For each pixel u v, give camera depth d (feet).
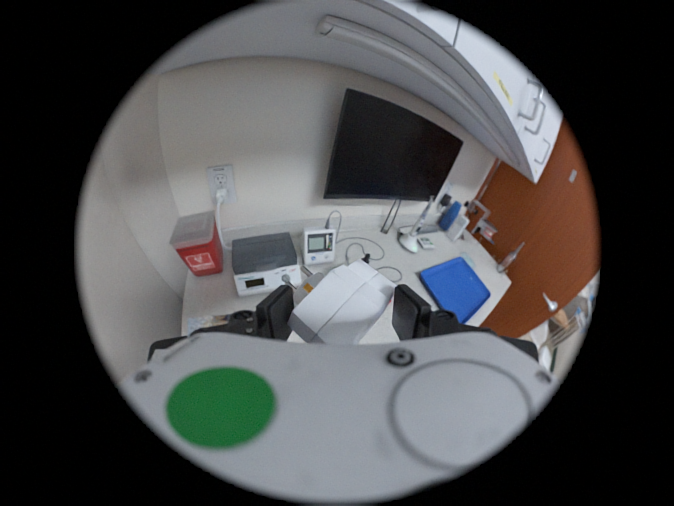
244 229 1.619
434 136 1.337
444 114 1.339
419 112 1.282
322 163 1.451
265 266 1.250
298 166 1.390
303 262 1.697
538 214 1.773
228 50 0.374
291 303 0.347
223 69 0.541
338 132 1.093
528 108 0.397
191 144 0.842
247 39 0.308
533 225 1.920
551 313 1.413
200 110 0.694
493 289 1.970
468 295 1.776
